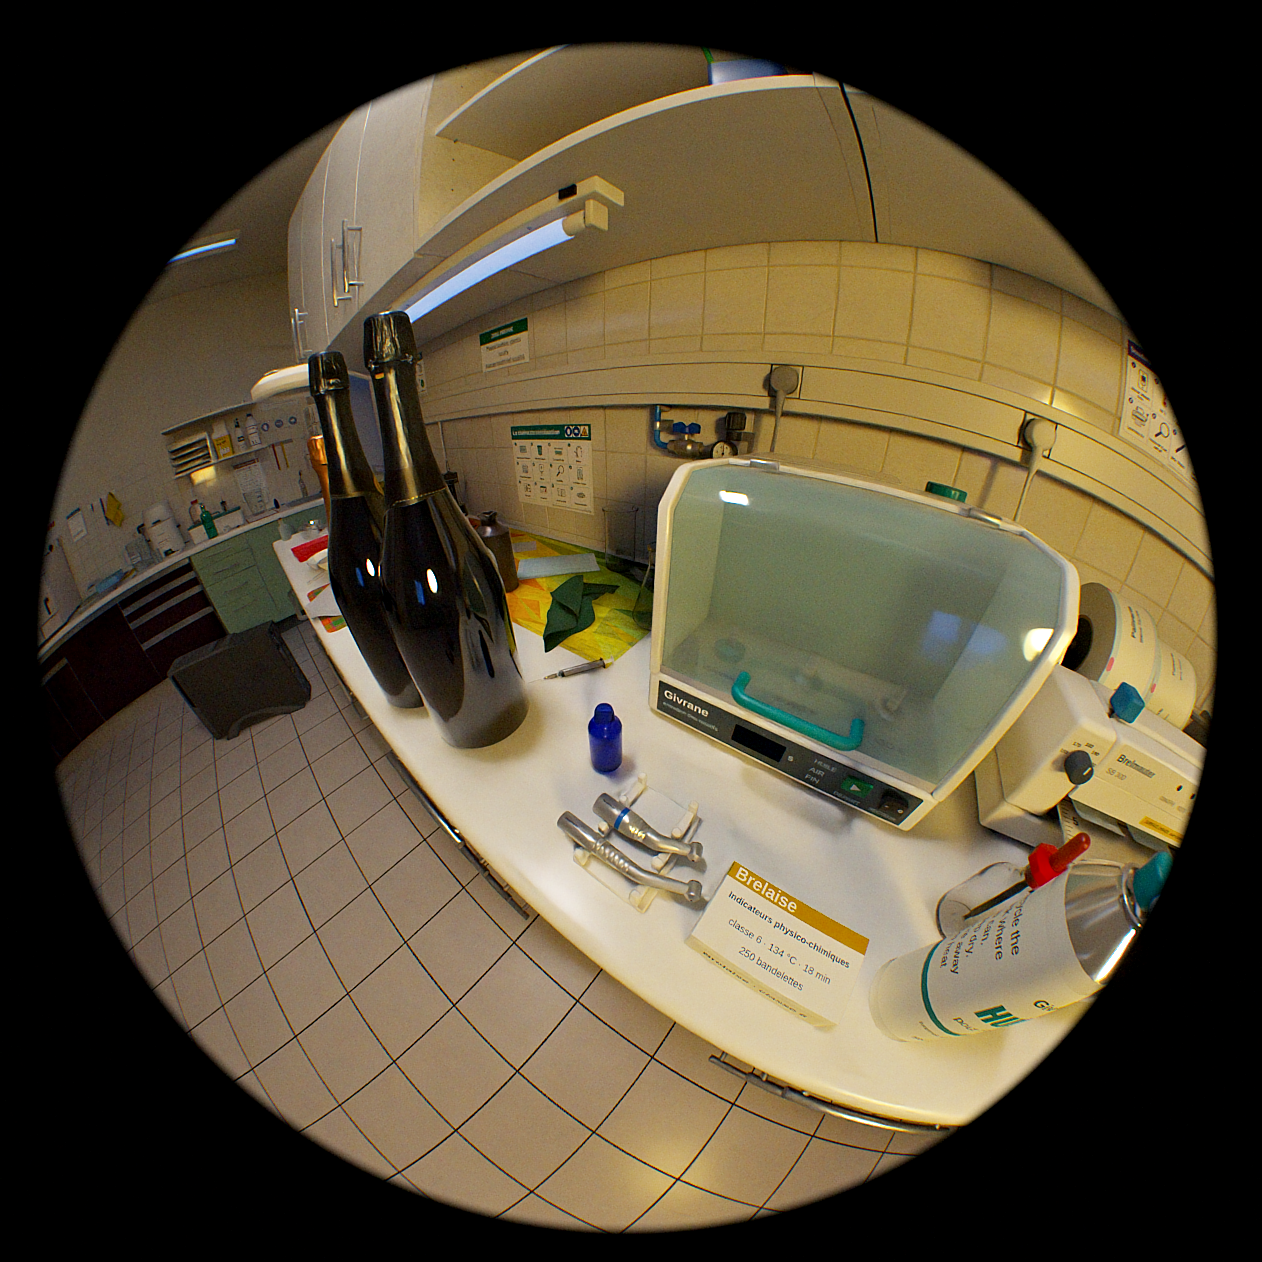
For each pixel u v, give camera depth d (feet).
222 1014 1.174
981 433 0.974
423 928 2.636
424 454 0.731
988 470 1.107
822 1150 0.967
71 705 2.219
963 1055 0.314
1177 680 0.407
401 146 0.715
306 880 2.751
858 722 0.775
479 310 2.170
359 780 3.946
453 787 1.010
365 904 2.710
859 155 0.407
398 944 2.461
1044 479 0.946
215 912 2.044
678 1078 1.725
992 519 0.657
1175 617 0.586
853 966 0.511
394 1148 0.858
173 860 2.256
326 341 2.054
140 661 3.878
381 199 0.983
